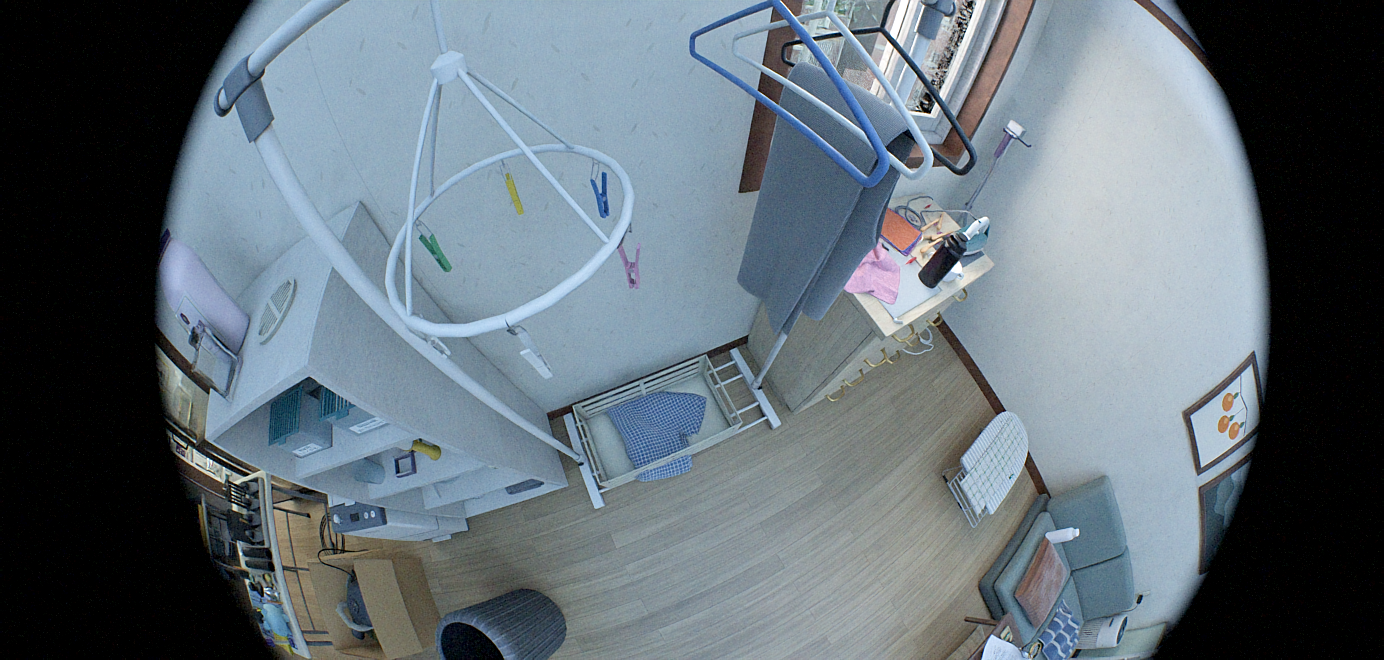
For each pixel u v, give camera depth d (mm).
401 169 344
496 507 967
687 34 417
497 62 318
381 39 178
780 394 1439
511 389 916
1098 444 832
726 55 475
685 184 691
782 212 606
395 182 351
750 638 884
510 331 254
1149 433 520
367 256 335
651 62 436
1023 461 1138
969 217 1394
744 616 940
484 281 617
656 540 1093
